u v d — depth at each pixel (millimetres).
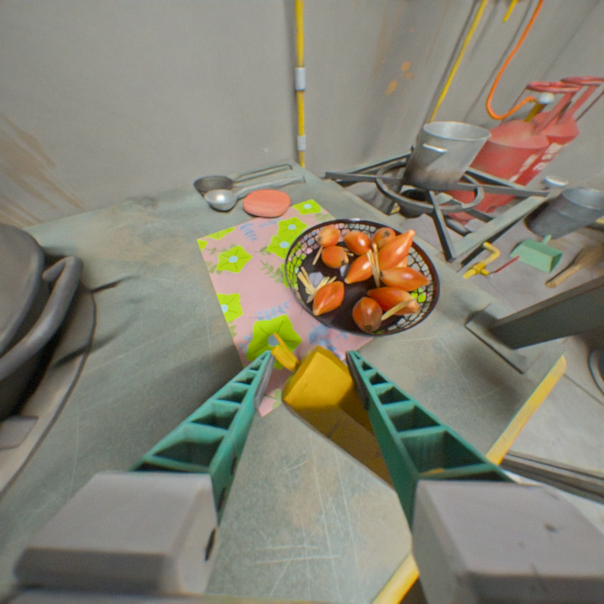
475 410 207
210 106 474
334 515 164
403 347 251
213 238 398
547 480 404
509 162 988
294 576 145
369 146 831
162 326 278
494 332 253
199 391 224
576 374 765
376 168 962
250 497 171
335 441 65
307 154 707
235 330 270
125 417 210
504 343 247
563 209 1136
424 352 247
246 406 56
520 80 1070
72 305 297
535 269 1110
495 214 1458
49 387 225
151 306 299
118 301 307
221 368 240
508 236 1296
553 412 691
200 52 406
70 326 274
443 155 531
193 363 244
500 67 913
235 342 259
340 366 76
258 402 63
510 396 215
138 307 299
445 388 221
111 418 210
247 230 413
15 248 292
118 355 253
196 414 53
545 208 1250
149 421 208
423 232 1343
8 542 158
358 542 155
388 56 611
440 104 811
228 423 57
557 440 643
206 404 56
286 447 192
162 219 449
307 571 147
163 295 312
